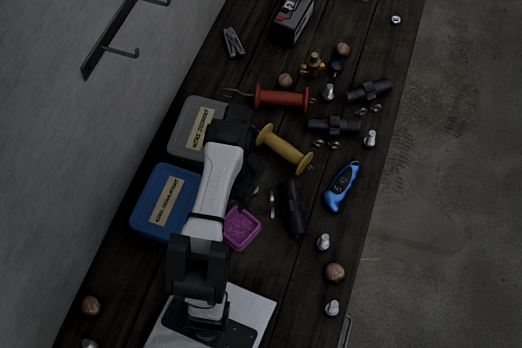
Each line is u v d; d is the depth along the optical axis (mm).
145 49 1279
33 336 1061
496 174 2577
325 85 1682
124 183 1376
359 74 1723
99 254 1299
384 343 2079
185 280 908
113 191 1317
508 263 2336
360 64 1745
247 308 1272
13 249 914
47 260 1054
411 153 2576
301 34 1777
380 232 2337
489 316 2194
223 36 1727
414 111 2709
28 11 793
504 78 2907
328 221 1443
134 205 1385
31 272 998
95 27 1013
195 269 920
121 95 1216
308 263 1372
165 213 1314
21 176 889
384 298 2180
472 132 2690
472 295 2235
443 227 2391
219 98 1602
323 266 1373
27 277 986
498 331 2163
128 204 1383
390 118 1650
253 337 1228
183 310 1237
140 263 1305
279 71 1686
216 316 1091
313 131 1588
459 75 2874
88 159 1134
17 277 948
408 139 2616
